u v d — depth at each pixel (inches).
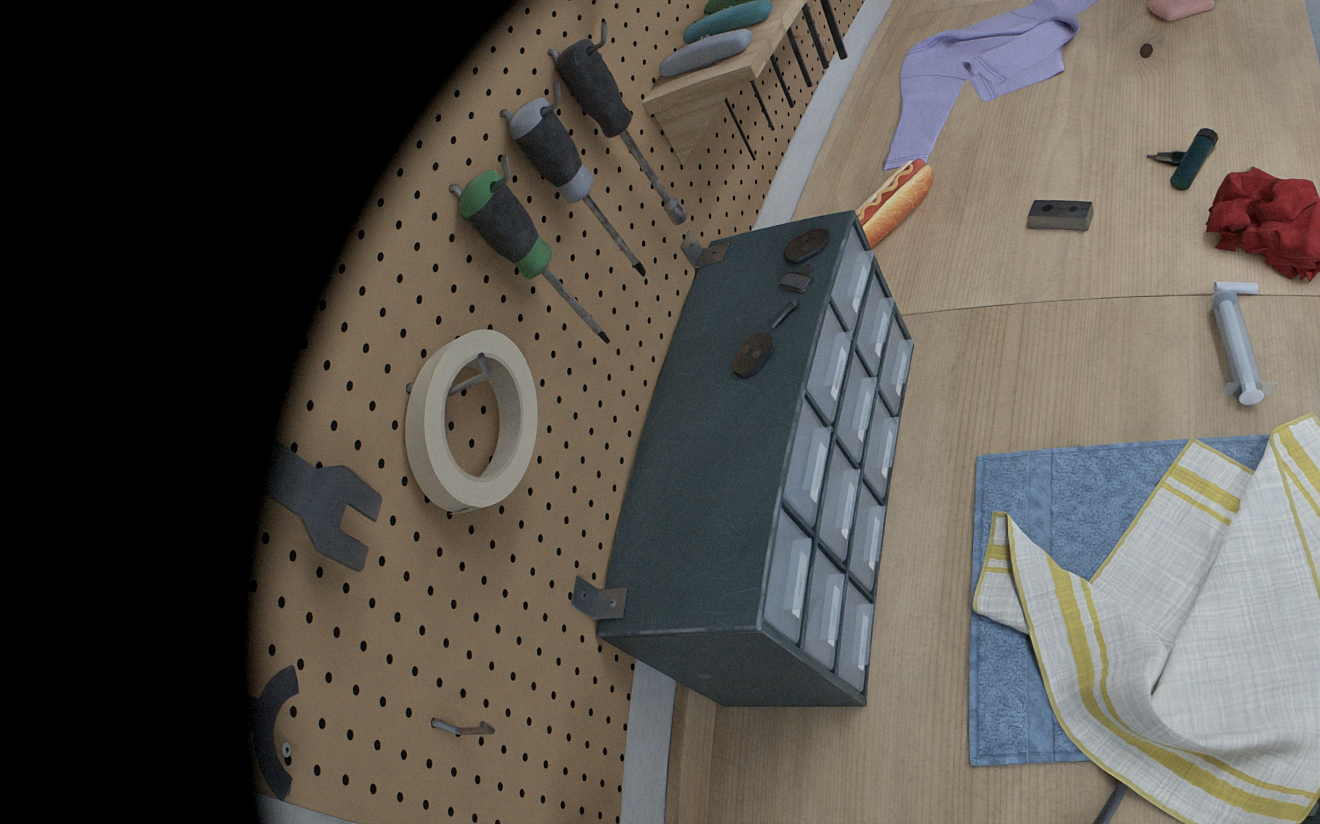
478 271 14.15
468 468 15.38
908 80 40.62
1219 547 31.63
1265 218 34.36
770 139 29.39
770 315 24.80
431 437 12.68
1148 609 30.85
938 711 30.20
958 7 43.38
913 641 30.92
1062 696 30.00
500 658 17.25
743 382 24.04
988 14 42.83
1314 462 32.61
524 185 14.98
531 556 18.55
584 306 19.50
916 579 31.59
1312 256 33.69
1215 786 29.42
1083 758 29.58
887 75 41.06
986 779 29.54
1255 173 35.05
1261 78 39.98
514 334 16.39
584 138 17.02
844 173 38.30
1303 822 28.57
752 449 23.31
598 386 21.05
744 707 30.22
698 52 18.89
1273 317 34.83
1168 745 28.75
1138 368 34.09
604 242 19.75
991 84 40.07
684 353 24.53
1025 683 30.31
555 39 13.62
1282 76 40.06
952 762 29.70
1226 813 29.12
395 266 10.83
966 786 29.47
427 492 13.39
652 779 26.37
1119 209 36.77
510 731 17.60
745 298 25.09
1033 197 37.13
